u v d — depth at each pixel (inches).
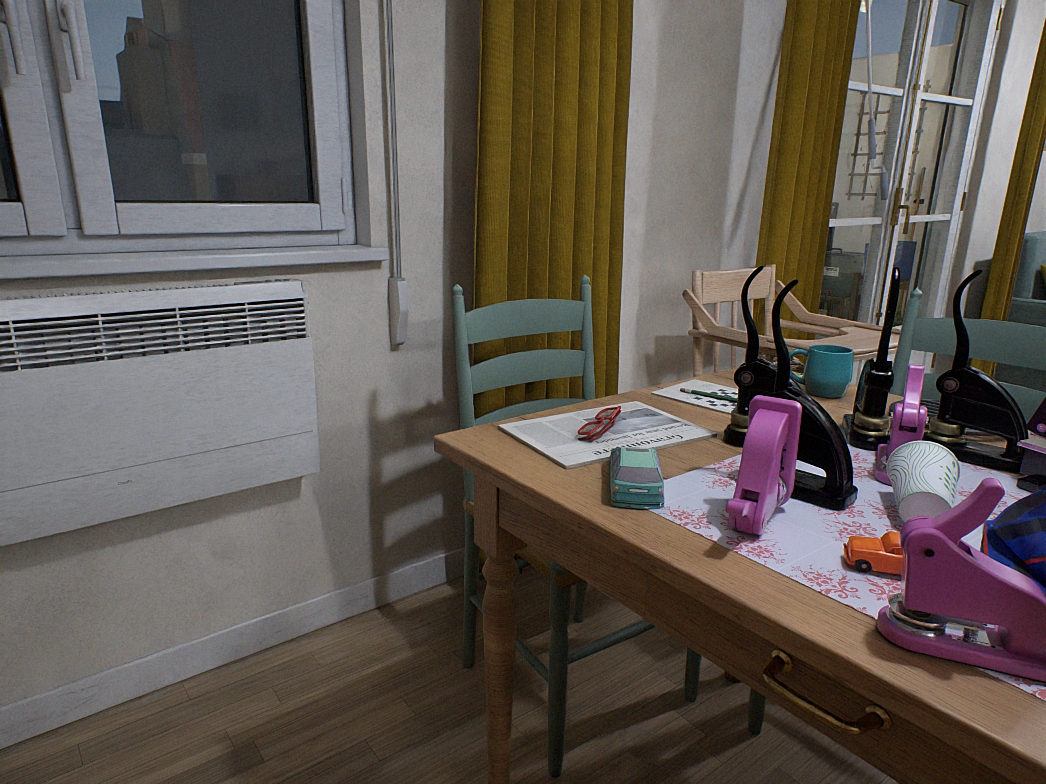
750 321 42.38
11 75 52.04
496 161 67.23
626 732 61.42
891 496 36.91
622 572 35.62
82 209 56.26
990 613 23.76
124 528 61.41
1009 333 56.98
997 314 143.14
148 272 56.77
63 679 61.34
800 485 36.32
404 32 66.35
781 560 30.40
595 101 71.42
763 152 101.85
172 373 57.42
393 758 58.36
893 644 25.09
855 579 29.06
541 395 76.42
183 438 59.07
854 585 28.63
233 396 60.73
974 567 23.59
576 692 66.05
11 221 53.84
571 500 35.85
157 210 59.32
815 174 95.04
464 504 63.90
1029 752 20.55
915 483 33.16
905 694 22.91
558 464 40.35
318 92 64.93
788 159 91.78
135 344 55.38
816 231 98.69
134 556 62.43
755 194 102.94
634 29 82.66
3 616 57.59
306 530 71.77
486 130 66.91
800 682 28.13
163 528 63.34
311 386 64.73
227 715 62.88
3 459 52.02
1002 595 23.49
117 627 62.97
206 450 60.41
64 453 54.20
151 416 57.22
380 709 63.65
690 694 64.86
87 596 60.92
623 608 79.11
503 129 66.24
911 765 25.11
